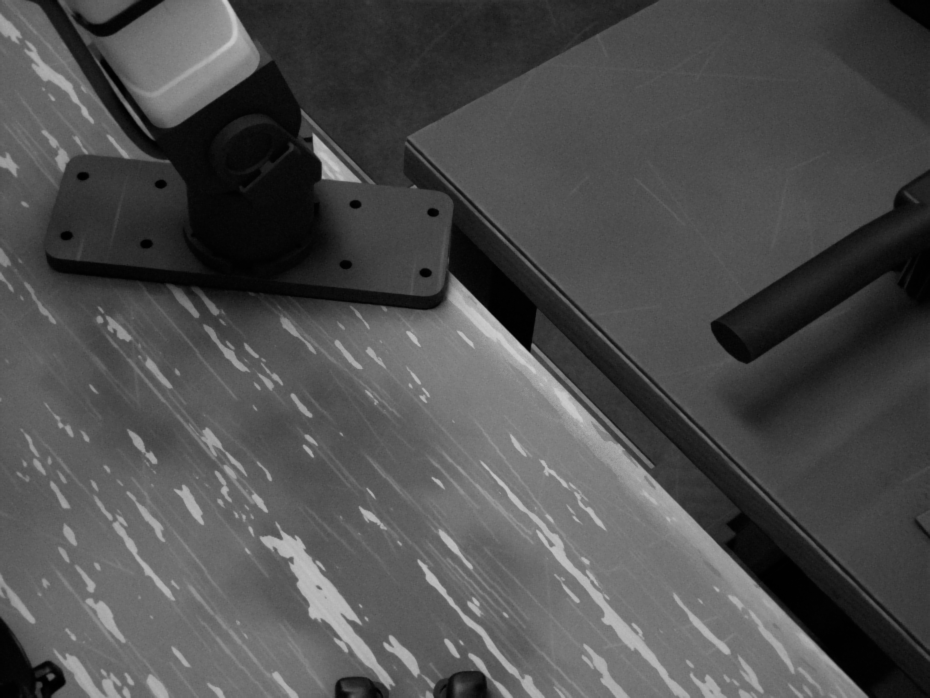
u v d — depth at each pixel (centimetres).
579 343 94.6
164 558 84.2
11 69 101.3
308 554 84.8
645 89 102.1
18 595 82.6
